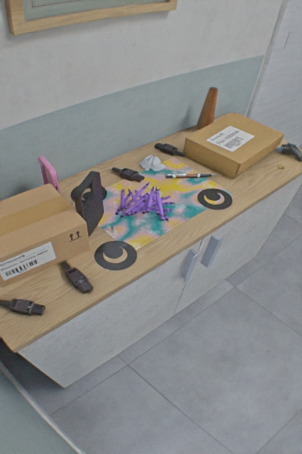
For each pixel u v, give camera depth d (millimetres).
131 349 1337
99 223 805
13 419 698
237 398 1219
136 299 878
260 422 1154
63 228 654
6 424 614
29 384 1199
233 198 895
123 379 1249
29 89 653
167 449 1071
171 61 849
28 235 637
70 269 694
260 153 953
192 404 1196
